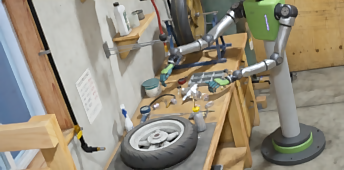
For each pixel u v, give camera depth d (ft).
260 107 17.327
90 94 10.872
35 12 9.004
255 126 16.503
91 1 11.464
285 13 12.639
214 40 13.435
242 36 15.355
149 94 13.350
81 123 10.390
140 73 13.551
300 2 17.795
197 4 14.826
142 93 13.506
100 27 11.726
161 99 13.123
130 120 11.788
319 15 17.842
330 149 14.419
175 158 10.272
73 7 10.672
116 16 11.970
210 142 10.814
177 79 13.906
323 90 17.335
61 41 10.067
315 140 14.721
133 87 13.021
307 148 14.493
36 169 6.290
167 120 11.290
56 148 6.126
